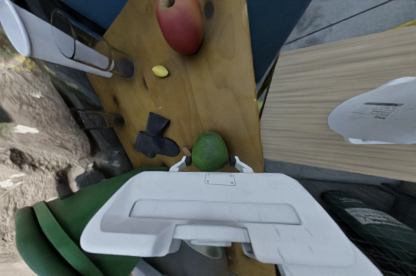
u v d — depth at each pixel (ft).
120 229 0.193
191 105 0.587
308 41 1.975
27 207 0.469
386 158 0.695
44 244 0.300
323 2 1.759
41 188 0.652
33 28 0.438
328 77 0.675
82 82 0.902
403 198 1.808
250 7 0.782
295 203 0.247
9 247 0.544
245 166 0.417
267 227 0.203
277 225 0.206
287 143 0.906
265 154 1.018
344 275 0.165
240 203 0.257
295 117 0.819
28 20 0.426
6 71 0.605
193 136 0.660
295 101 0.785
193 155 0.457
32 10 0.718
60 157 0.736
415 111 0.399
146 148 0.832
